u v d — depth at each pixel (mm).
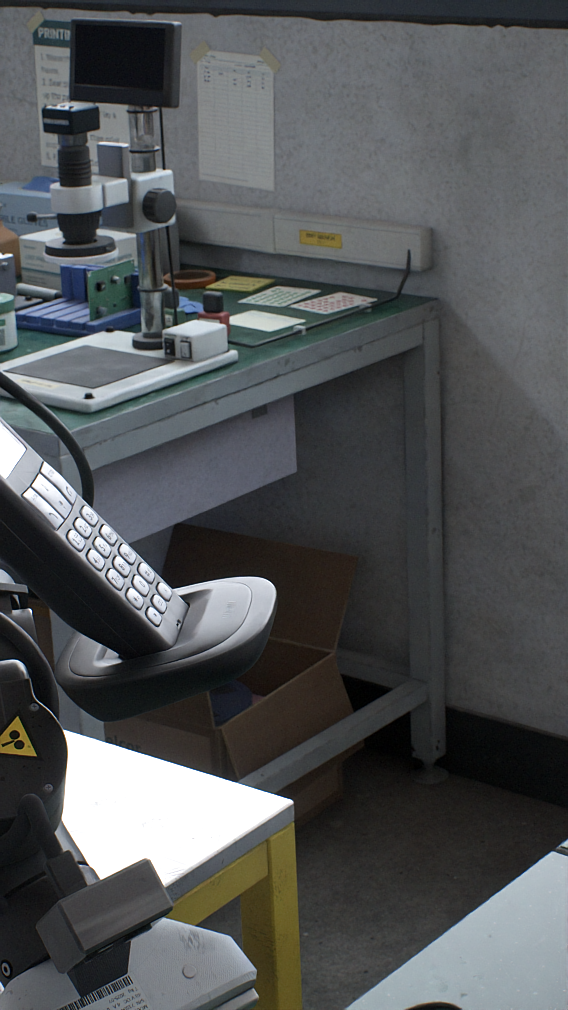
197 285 3064
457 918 2783
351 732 2973
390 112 2929
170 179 2616
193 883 1293
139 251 2642
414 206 2949
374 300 2947
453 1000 1159
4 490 767
